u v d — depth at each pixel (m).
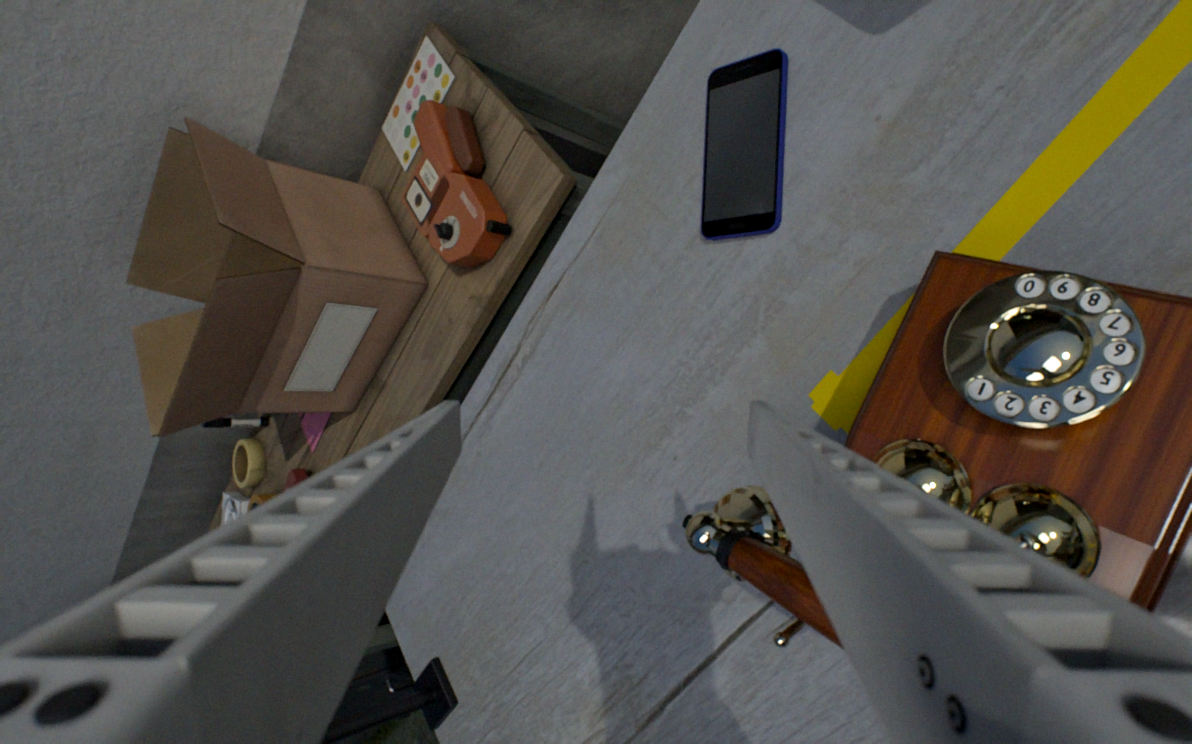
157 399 0.980
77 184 0.951
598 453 0.620
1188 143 0.341
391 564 0.116
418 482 0.133
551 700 0.651
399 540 0.120
